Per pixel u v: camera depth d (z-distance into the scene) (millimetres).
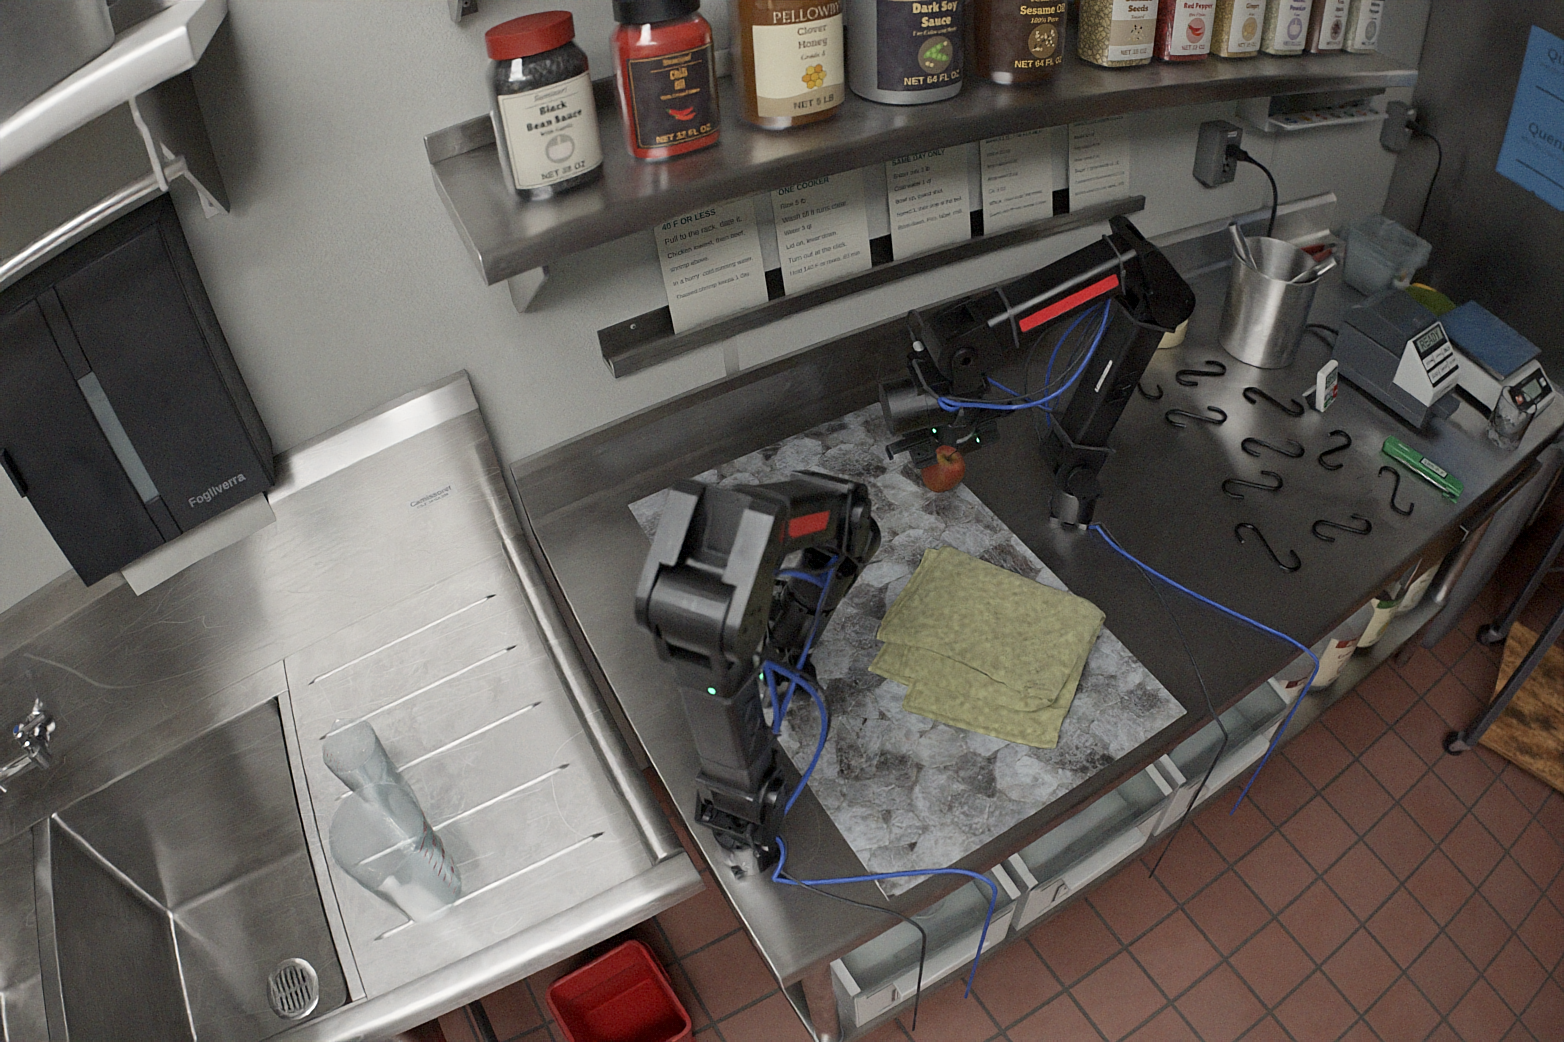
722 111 918
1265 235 1787
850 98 935
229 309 846
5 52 338
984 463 1352
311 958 1152
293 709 1066
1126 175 1464
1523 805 1876
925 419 1054
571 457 1244
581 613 1173
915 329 1445
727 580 666
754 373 1342
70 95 376
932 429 1143
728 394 1329
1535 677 1988
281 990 1111
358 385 1015
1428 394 1366
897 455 1363
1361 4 1168
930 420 1055
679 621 669
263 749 1114
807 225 1221
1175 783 1482
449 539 1178
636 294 1169
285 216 823
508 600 1191
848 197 1229
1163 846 1888
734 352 1322
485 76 711
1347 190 1903
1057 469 1184
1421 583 1859
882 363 1456
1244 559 1225
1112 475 1335
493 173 843
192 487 839
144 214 675
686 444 1346
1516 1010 1534
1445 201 1851
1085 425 1131
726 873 940
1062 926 1778
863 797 999
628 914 892
